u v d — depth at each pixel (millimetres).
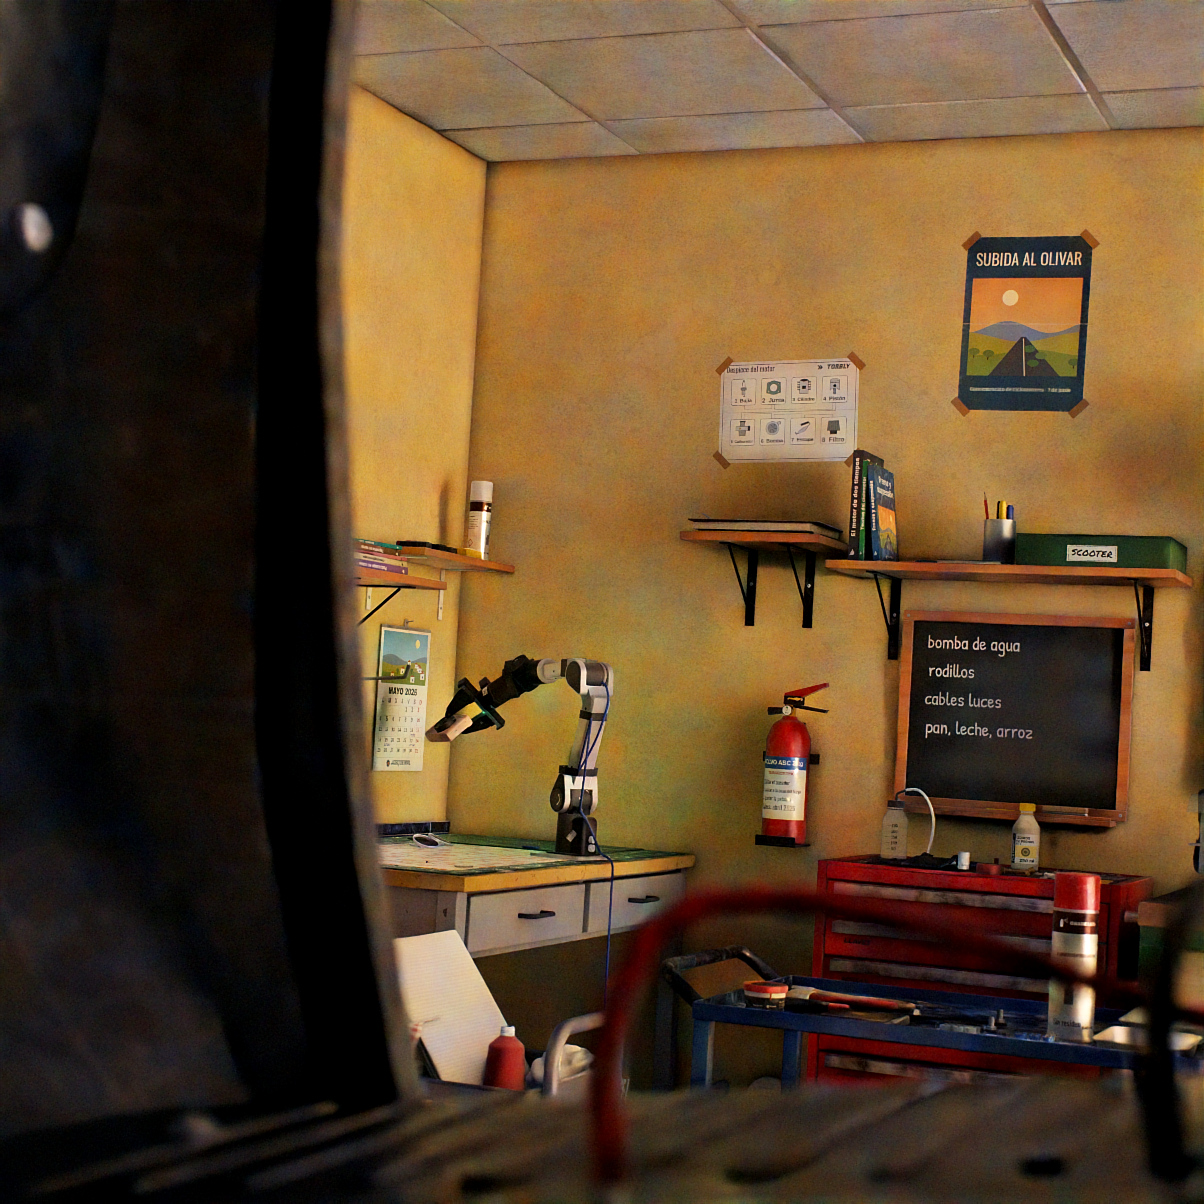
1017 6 4328
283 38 539
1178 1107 260
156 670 513
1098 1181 291
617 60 4818
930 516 5253
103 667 511
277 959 498
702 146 5492
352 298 5164
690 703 5459
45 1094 446
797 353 5415
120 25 529
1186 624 5000
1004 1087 388
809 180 5436
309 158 535
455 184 5631
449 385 5639
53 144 510
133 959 485
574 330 5659
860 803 5269
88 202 528
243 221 530
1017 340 5200
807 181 5438
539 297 5705
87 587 514
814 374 5393
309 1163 368
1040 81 4787
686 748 5454
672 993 5345
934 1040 3000
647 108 5181
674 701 5476
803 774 5238
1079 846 5058
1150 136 5113
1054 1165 301
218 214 530
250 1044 490
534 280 5714
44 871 486
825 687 5253
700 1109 408
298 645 522
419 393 5489
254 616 516
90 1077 457
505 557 5689
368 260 5228
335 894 509
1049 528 5139
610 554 5573
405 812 5497
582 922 4795
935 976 4639
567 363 5660
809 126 5253
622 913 5007
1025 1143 330
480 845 5204
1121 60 4608
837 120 5187
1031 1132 341
